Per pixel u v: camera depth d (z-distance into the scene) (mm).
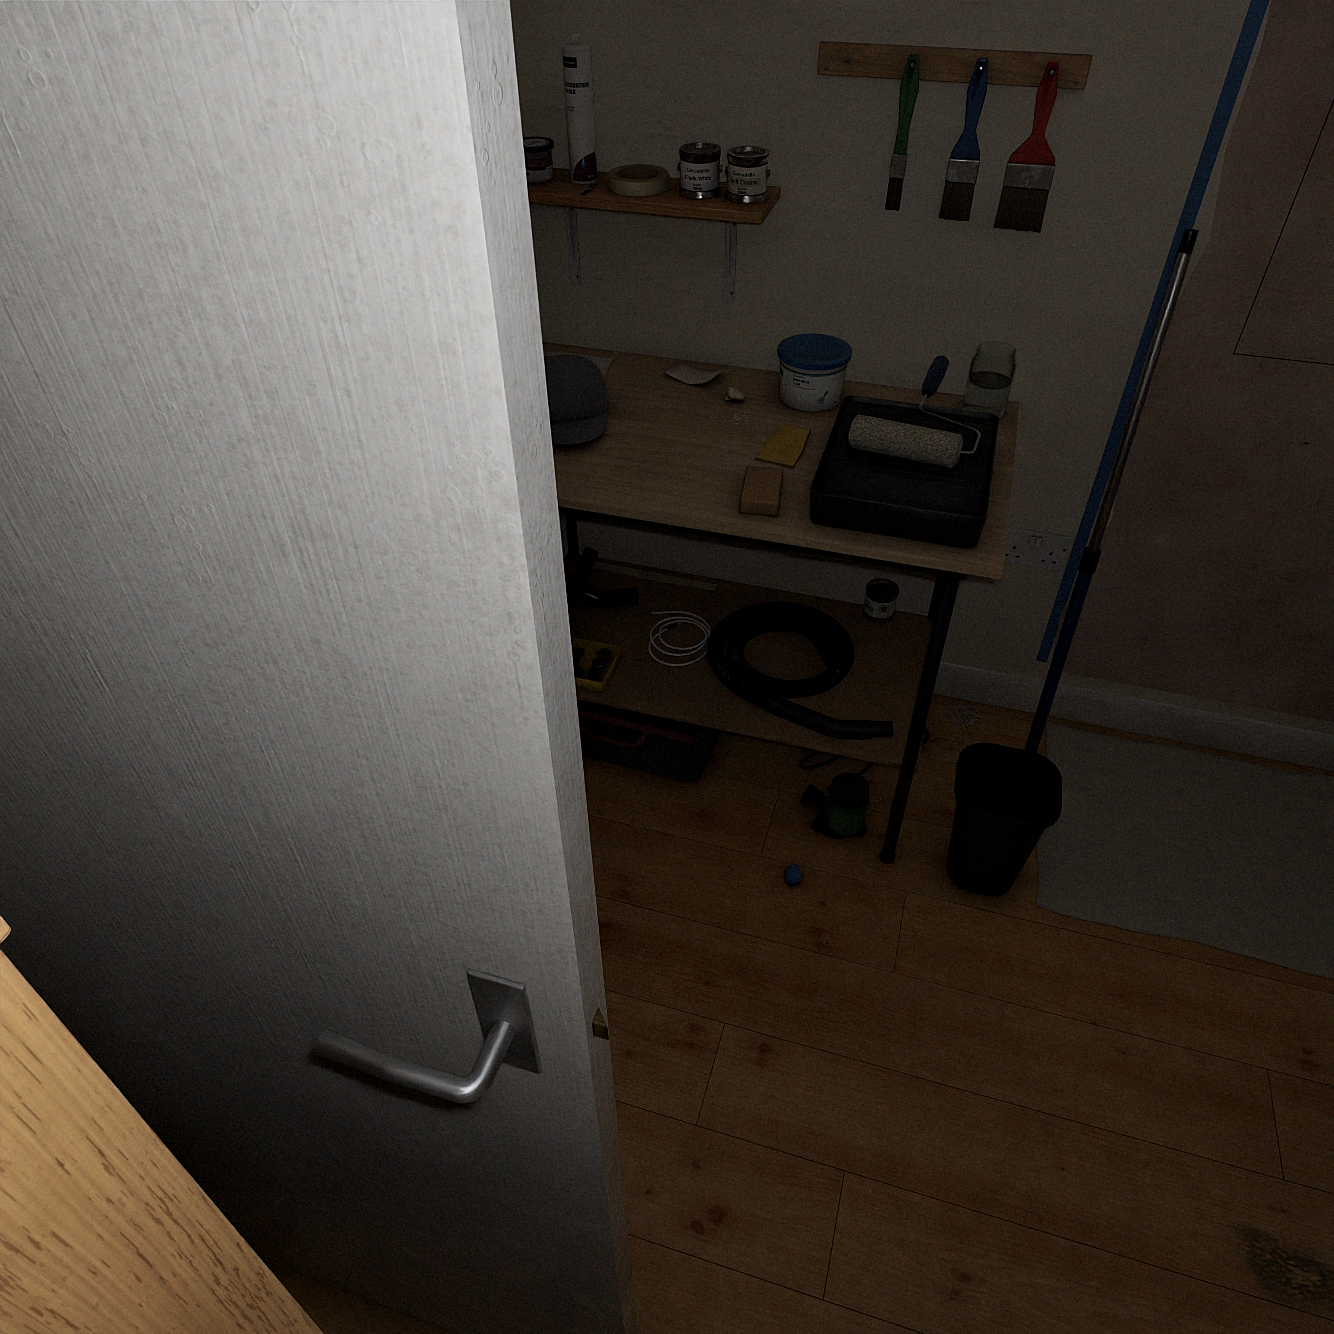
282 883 659
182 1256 301
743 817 2129
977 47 1549
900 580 2239
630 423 1823
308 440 398
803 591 2340
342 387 375
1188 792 2169
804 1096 1679
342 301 350
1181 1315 1437
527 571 409
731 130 1732
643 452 1745
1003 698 2356
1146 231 1644
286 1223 1291
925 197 1710
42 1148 237
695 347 2018
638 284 1967
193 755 585
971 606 2227
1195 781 2192
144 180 342
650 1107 1667
